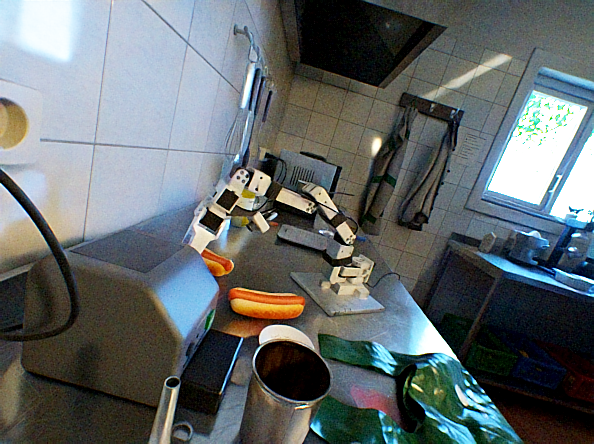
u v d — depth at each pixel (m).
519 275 1.582
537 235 1.935
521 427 1.738
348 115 2.033
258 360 0.276
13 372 0.262
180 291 0.275
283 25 1.237
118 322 0.247
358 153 2.089
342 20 1.604
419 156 2.076
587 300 1.598
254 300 0.449
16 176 0.286
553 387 1.859
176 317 0.254
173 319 0.249
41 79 0.282
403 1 0.889
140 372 0.257
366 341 0.468
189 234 0.479
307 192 0.520
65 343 0.254
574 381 1.844
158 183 0.571
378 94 1.993
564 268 2.203
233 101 0.878
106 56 0.353
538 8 1.841
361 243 1.177
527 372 1.852
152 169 0.533
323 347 0.428
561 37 1.872
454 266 2.256
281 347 0.294
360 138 2.065
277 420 0.233
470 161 2.066
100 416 0.248
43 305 0.246
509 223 2.159
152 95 0.467
